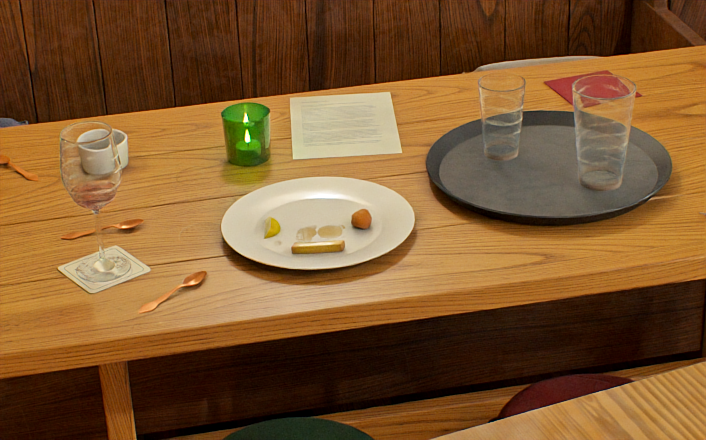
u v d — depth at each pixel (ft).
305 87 10.185
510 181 7.268
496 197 7.126
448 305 6.443
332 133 7.872
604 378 7.435
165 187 7.403
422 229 6.923
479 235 6.841
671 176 7.283
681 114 7.908
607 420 4.208
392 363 9.529
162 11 9.748
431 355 9.561
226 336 6.294
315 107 8.177
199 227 7.022
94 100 9.930
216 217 7.103
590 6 10.333
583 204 7.028
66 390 9.147
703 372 4.396
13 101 9.823
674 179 7.254
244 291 6.488
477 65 10.365
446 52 10.275
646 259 6.588
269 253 6.718
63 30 9.675
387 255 6.713
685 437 4.124
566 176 7.290
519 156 7.506
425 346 9.521
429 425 8.081
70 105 9.912
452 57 10.300
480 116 7.991
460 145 7.646
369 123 7.964
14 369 6.166
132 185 7.438
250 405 9.460
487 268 6.576
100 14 9.676
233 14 9.852
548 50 10.420
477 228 6.900
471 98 8.205
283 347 9.315
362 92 8.339
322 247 6.701
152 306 6.397
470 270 6.566
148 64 9.891
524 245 6.742
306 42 10.043
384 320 6.413
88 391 9.181
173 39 9.848
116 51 9.808
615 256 6.622
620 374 8.251
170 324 6.276
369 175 7.427
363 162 7.559
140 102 10.000
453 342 9.549
